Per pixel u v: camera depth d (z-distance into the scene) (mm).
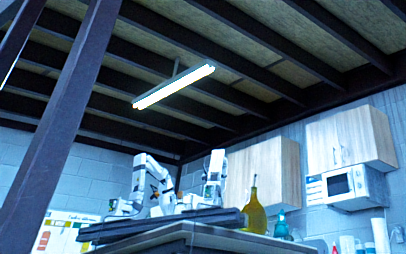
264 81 4535
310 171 4086
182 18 3871
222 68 4634
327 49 4330
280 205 4301
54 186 1387
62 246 4793
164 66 4345
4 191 4633
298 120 4980
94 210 5165
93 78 1624
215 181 1673
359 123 3947
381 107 4283
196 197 4670
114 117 5595
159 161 6019
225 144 5638
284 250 1754
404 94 4172
